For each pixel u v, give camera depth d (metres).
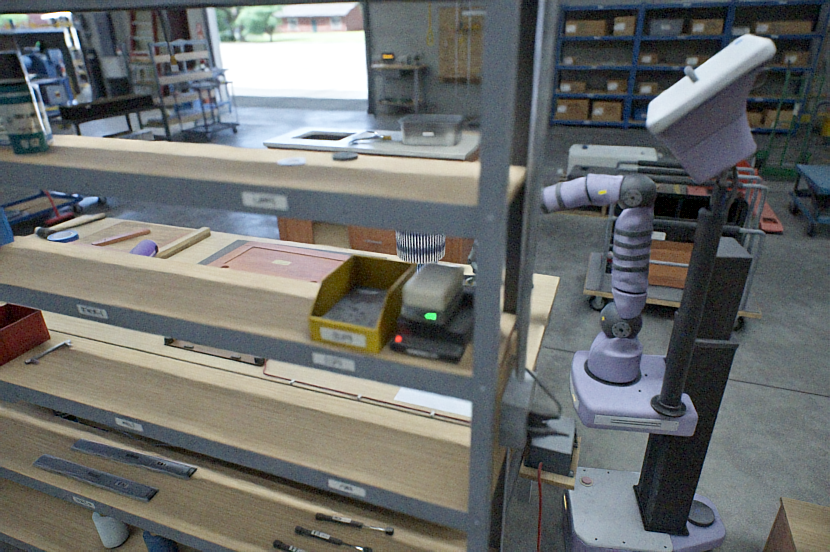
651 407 1.453
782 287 3.794
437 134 3.557
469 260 1.648
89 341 1.628
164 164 1.021
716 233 1.209
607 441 2.463
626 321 1.476
